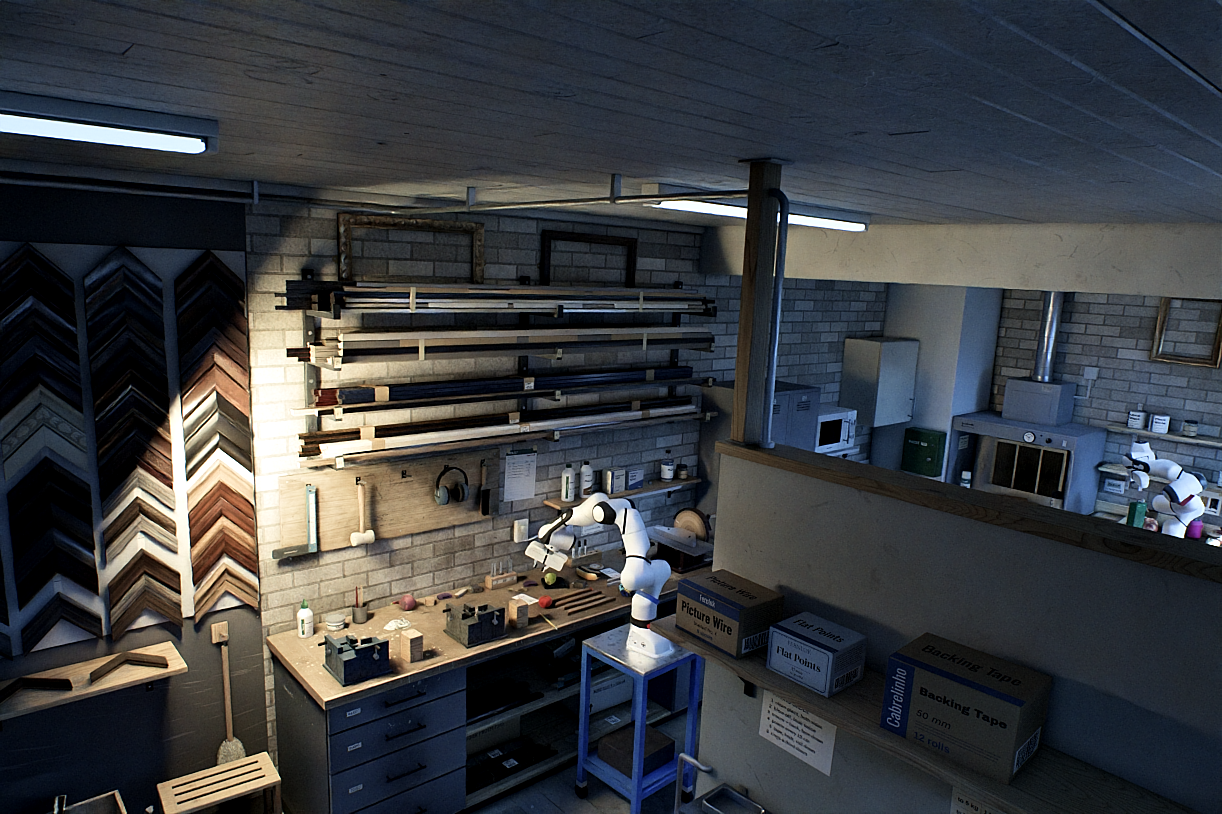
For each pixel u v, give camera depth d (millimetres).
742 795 2050
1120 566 1368
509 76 1165
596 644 3566
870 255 3890
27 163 2552
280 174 2690
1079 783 1373
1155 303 5354
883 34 886
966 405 6006
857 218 3228
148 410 2905
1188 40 853
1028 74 1021
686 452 4941
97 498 2864
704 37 931
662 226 4443
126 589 2953
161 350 2899
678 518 4529
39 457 2726
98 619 2906
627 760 3547
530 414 3950
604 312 4313
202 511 3090
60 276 2655
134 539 2968
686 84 1173
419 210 3173
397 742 3174
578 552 4372
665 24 887
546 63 1087
